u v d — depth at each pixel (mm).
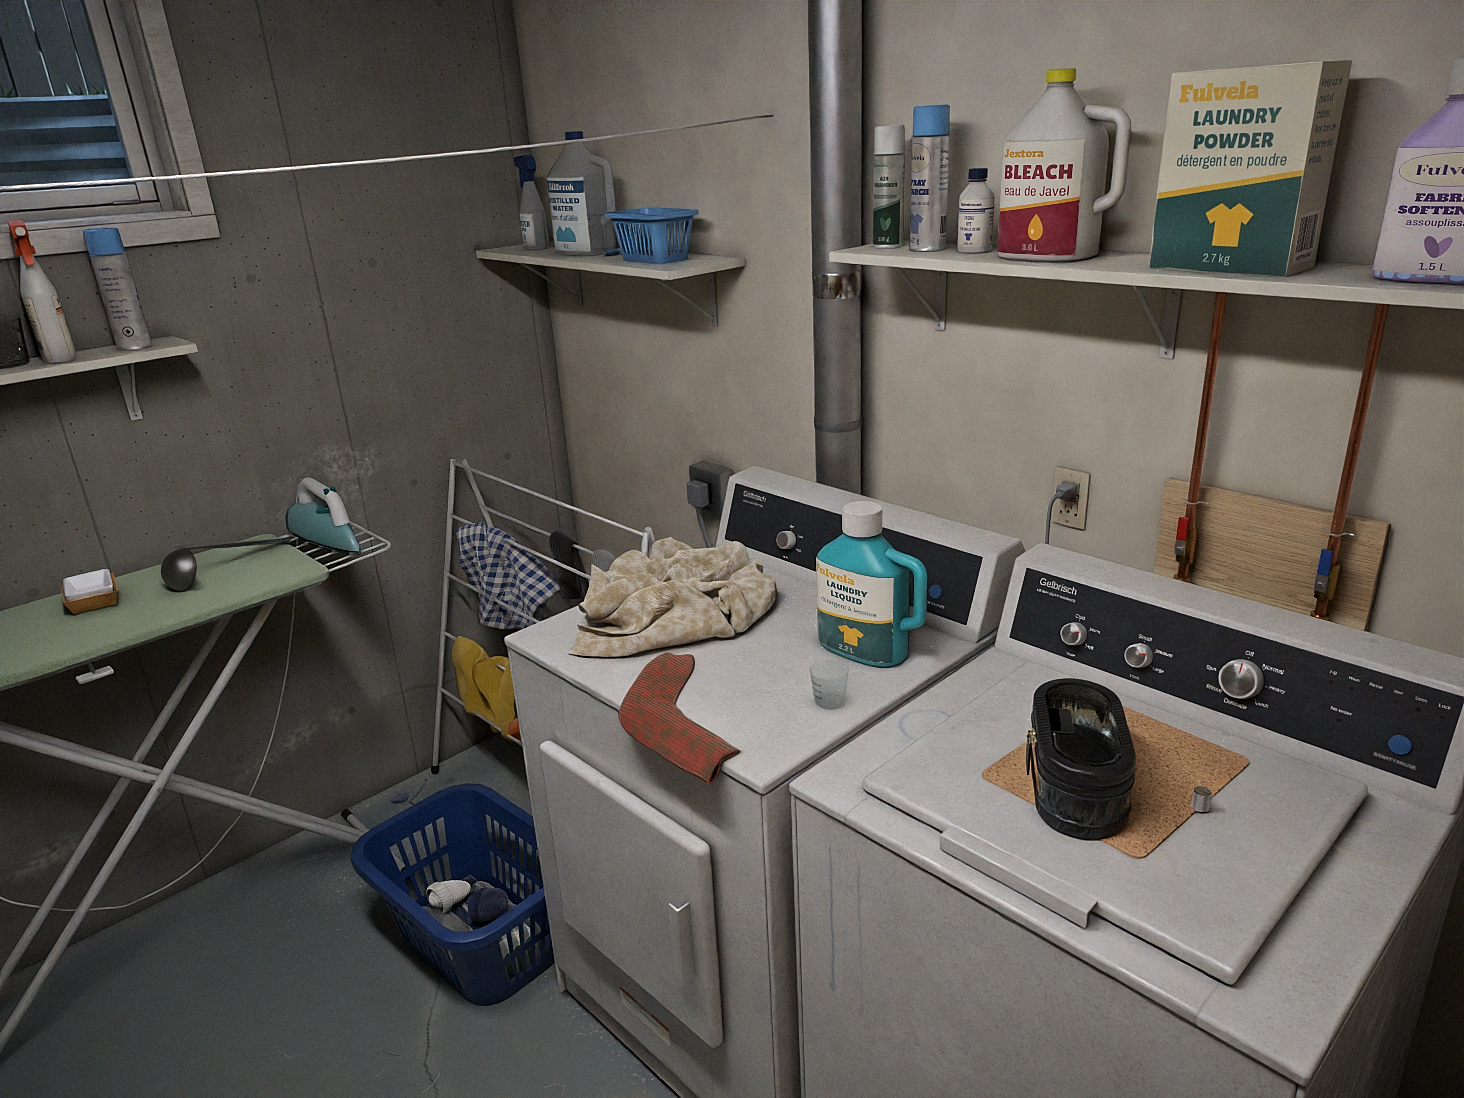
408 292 2689
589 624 1944
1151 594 1607
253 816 2754
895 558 1673
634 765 1712
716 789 1551
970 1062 1361
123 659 2426
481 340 2874
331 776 2888
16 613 2168
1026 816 1326
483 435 2955
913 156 1812
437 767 3070
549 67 2667
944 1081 1414
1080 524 1939
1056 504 1963
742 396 2519
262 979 2375
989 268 1692
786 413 2426
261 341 2462
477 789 2572
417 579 2921
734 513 2216
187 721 2567
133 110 2242
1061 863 1242
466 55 2643
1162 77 1601
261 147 2359
